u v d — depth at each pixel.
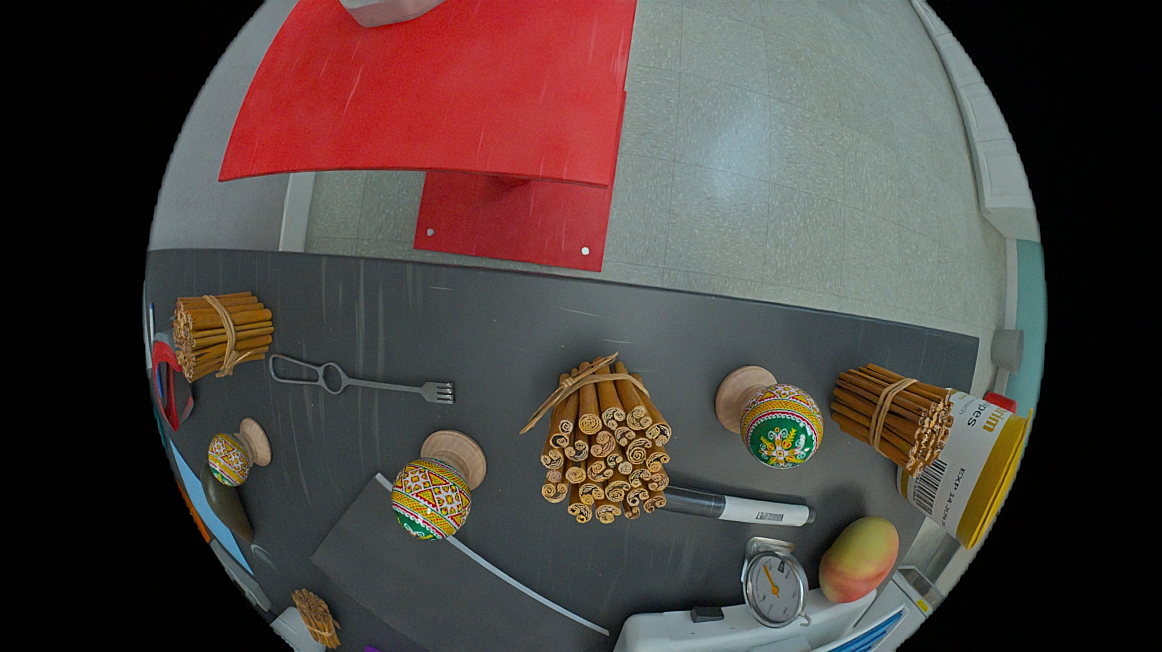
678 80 1.103
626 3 0.260
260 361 0.234
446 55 0.258
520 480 0.251
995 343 1.234
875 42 1.102
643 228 1.143
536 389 0.246
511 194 1.104
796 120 1.130
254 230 0.804
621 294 0.243
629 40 0.264
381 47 0.253
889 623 0.162
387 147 0.264
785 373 0.253
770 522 0.247
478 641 0.256
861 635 0.167
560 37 0.262
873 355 0.256
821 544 0.272
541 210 1.112
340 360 0.238
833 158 1.147
